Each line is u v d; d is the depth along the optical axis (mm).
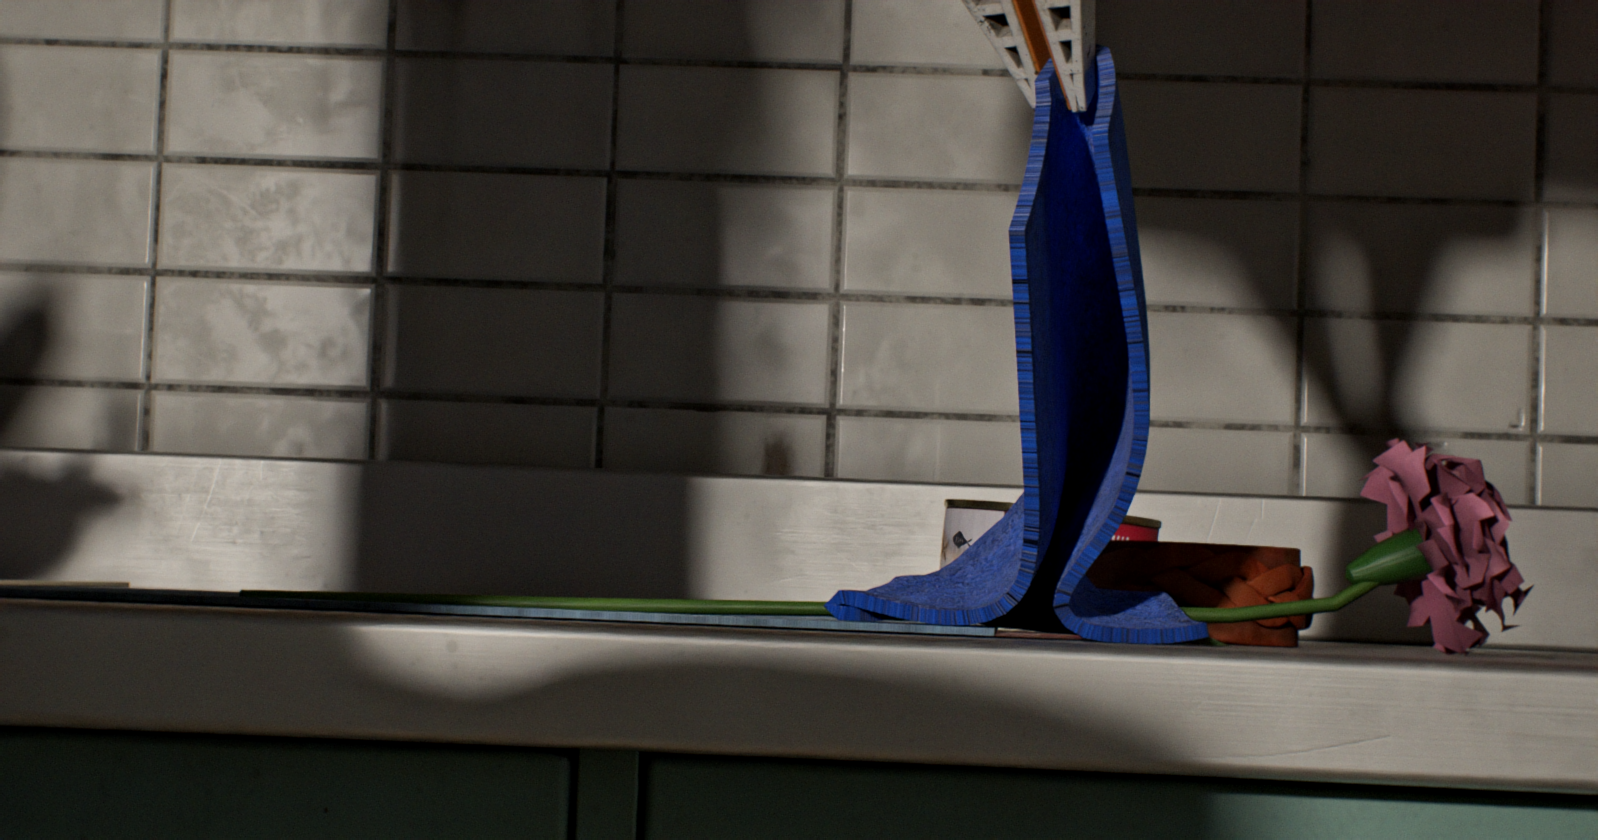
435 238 1291
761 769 773
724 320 1283
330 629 757
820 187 1285
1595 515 1221
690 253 1286
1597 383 1266
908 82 1286
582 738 753
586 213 1289
